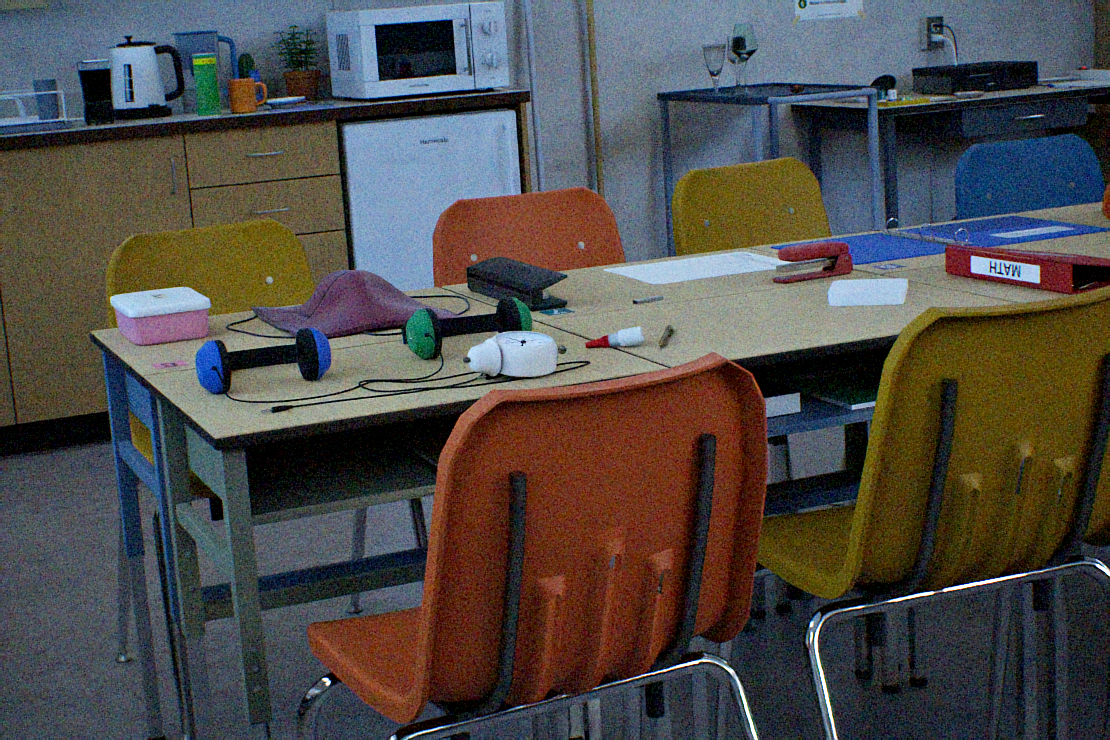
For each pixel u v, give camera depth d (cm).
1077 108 644.4
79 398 524.2
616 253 368.4
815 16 662.9
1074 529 230.4
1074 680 309.9
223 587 269.5
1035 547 229.5
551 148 631.7
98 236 519.0
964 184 397.3
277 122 530.5
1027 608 270.7
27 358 516.8
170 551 265.4
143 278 338.5
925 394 213.7
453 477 183.5
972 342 212.5
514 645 192.0
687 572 200.7
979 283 286.0
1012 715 297.2
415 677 192.5
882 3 673.0
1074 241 322.1
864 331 253.9
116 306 287.1
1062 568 241.9
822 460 461.5
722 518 201.8
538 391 181.9
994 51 695.0
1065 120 643.2
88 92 525.3
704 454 194.0
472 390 232.7
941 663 321.4
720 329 262.5
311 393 237.5
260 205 535.5
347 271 290.3
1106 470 230.0
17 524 452.4
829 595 227.4
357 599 368.2
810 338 251.5
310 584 267.5
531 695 198.2
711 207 390.1
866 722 298.3
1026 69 658.9
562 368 242.6
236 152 530.4
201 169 527.3
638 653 202.3
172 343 281.1
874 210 599.3
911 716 299.5
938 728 294.0
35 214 511.4
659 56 641.9
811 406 266.8
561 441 185.6
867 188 683.0
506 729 305.3
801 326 260.6
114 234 520.7
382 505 447.3
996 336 213.1
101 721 320.8
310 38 578.2
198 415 228.9
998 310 209.6
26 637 367.8
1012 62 663.8
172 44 576.8
